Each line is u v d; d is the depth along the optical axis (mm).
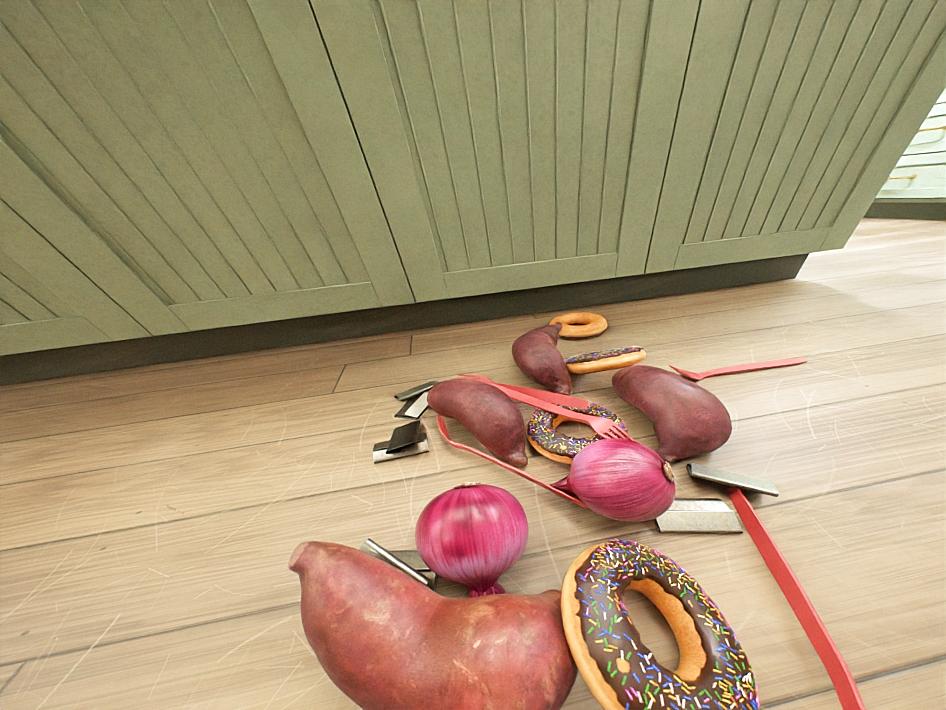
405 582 186
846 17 432
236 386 529
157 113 383
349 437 385
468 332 653
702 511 251
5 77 346
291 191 458
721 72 445
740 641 187
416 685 143
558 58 411
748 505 249
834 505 256
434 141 447
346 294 569
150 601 236
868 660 175
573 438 311
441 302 660
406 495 301
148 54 352
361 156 440
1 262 456
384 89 399
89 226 443
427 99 416
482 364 523
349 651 153
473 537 194
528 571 231
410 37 376
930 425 322
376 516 283
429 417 407
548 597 195
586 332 555
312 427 410
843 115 515
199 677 194
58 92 358
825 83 478
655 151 498
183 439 411
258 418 439
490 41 390
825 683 169
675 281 725
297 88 385
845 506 254
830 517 247
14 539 295
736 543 236
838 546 228
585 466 243
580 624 154
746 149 524
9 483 365
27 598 245
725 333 547
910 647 178
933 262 800
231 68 369
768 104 486
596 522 260
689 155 511
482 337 623
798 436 324
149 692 189
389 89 399
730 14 406
